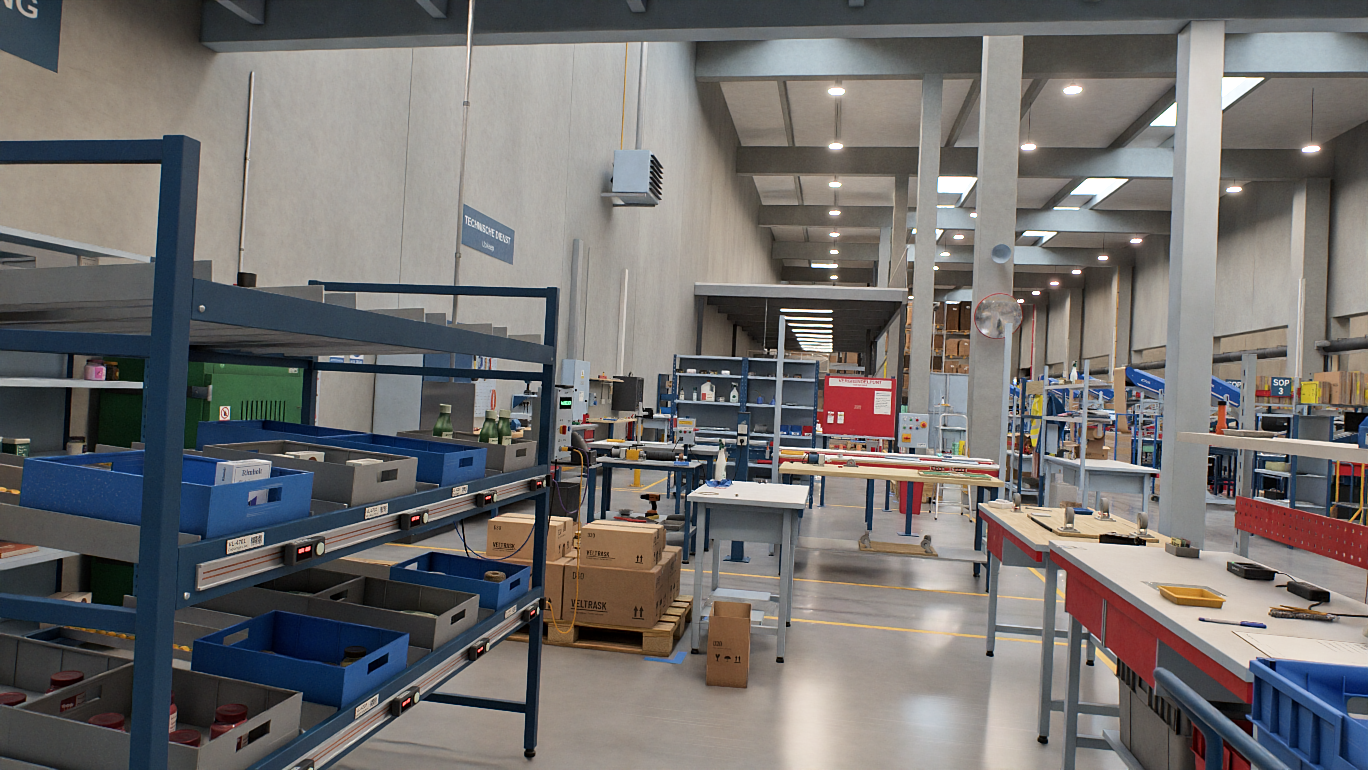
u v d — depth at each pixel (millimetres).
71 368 4257
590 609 4504
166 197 1339
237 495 1524
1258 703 1252
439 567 3132
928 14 4339
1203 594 2334
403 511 2088
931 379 21038
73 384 3754
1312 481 9566
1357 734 1017
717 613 4333
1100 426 7990
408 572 2840
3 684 1863
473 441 2805
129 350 1354
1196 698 1170
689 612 5123
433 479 2346
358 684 1961
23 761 1499
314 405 3358
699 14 4539
